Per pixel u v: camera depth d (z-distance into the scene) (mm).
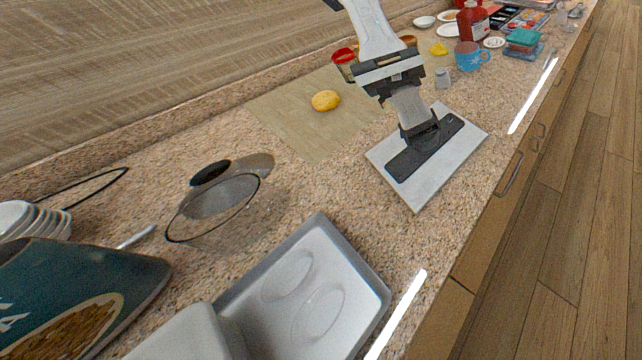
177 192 486
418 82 408
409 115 463
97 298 298
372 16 364
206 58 640
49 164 477
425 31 1174
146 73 561
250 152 569
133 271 327
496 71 871
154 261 350
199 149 576
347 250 397
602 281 830
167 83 593
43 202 468
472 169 533
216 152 569
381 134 617
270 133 619
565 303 783
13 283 248
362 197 479
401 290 360
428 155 546
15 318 250
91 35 489
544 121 1065
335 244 409
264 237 419
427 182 497
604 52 2239
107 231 426
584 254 896
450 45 1046
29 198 468
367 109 697
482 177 516
